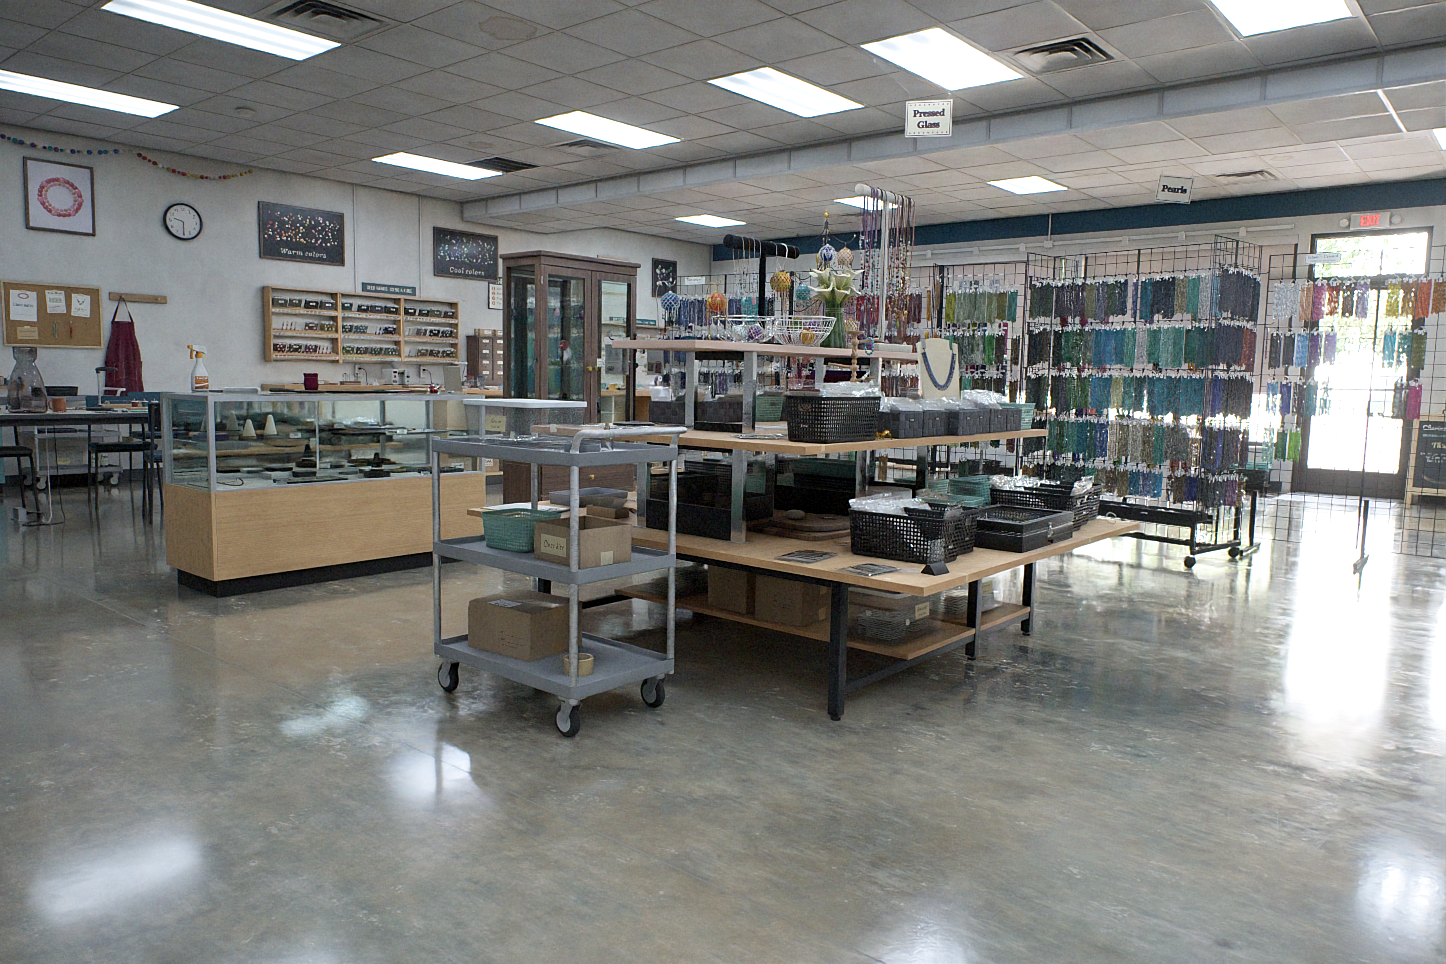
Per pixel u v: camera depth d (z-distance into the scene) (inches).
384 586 194.46
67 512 281.60
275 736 114.45
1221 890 83.97
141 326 362.05
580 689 113.66
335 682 134.53
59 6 217.76
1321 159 338.46
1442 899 83.25
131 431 354.76
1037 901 81.57
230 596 183.34
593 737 116.21
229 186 381.36
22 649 146.89
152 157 360.21
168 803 96.41
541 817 95.06
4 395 332.13
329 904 78.88
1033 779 106.61
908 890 82.90
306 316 407.99
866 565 120.09
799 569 120.37
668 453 121.56
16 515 265.82
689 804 98.62
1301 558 248.12
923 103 239.76
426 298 450.37
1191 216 419.86
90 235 346.59
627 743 114.55
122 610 171.29
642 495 147.63
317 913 77.54
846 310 303.68
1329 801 102.52
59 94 290.41
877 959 72.96
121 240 354.81
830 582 122.57
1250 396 238.57
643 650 129.40
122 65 260.13
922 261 503.09
